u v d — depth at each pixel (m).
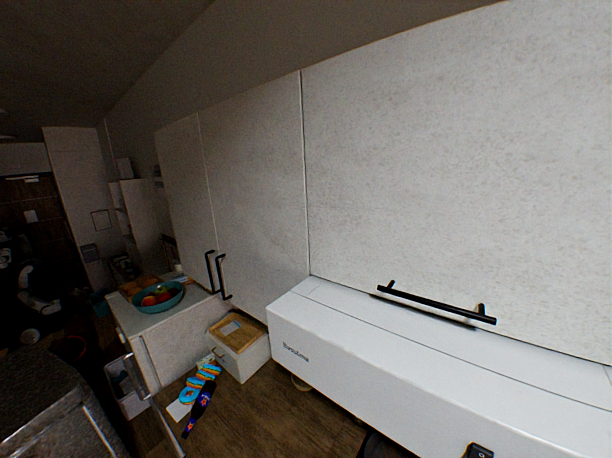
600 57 0.173
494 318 0.262
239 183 0.575
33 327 2.447
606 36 0.166
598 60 0.175
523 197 0.241
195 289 1.279
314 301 0.401
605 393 0.192
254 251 0.611
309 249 0.478
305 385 1.021
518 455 0.182
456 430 0.217
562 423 0.176
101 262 3.312
